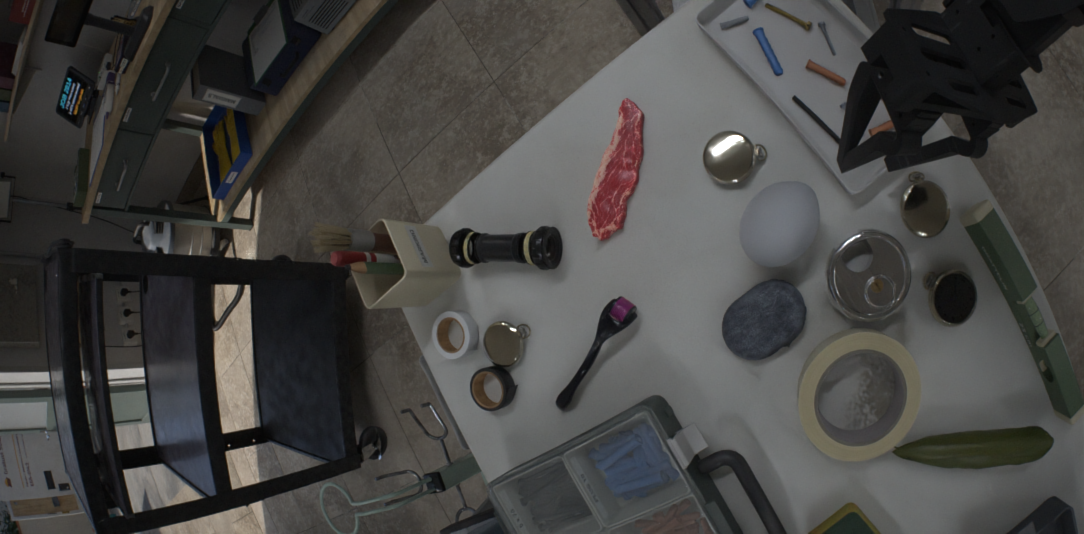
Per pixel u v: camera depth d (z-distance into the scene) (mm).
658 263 467
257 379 1652
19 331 1206
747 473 382
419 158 1566
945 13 184
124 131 1191
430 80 1571
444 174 1513
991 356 314
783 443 400
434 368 581
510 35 1437
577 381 479
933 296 339
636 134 474
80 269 724
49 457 2846
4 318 1146
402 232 516
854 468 367
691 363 446
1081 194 688
